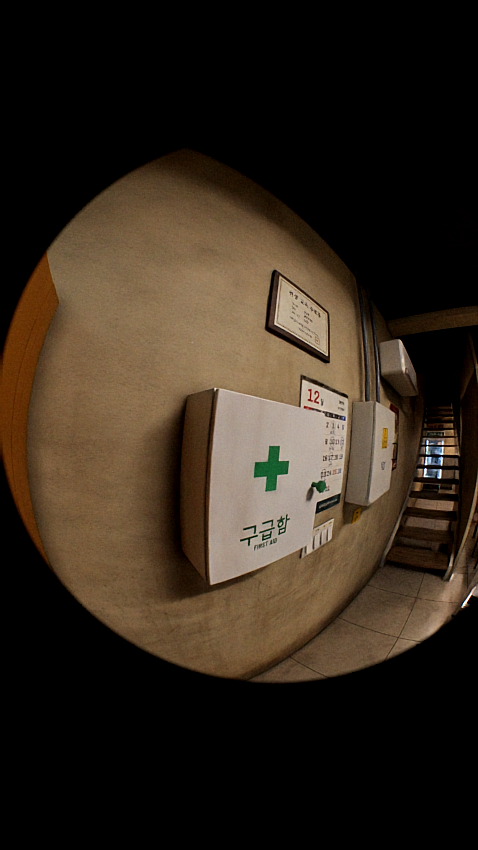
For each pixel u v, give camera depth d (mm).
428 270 905
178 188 312
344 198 592
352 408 939
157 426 349
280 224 642
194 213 372
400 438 1825
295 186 565
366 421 873
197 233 390
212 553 261
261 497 341
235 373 484
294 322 632
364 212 650
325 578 782
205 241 411
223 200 436
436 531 1675
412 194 412
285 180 531
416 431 2976
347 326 969
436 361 2271
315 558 709
